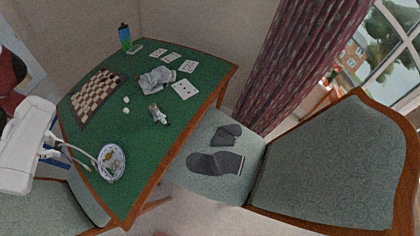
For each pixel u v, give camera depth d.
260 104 0.763
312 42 0.331
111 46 0.620
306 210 0.175
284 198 0.263
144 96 0.369
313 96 1.129
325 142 0.248
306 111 1.327
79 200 0.214
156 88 0.385
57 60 0.236
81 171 0.179
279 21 0.377
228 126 0.566
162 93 0.387
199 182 0.437
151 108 0.257
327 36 0.286
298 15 0.282
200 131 0.549
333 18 0.206
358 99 0.188
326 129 0.267
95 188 0.174
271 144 0.588
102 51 0.563
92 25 0.354
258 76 0.661
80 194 0.228
